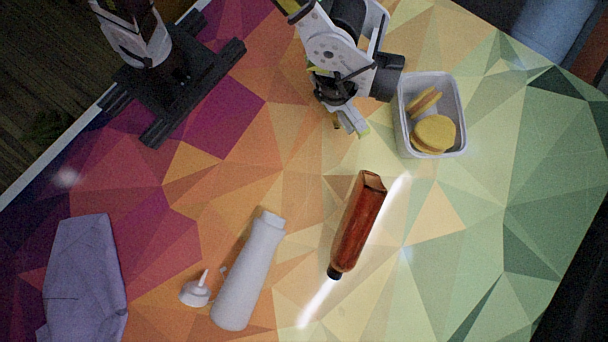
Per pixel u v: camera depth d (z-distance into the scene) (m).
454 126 0.436
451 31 0.552
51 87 1.506
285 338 0.430
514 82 0.528
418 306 0.441
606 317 0.504
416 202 0.477
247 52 0.539
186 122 0.507
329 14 0.224
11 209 0.471
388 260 0.456
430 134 0.405
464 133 0.435
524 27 1.606
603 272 0.557
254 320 0.435
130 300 0.440
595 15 1.574
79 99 1.491
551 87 0.526
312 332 0.432
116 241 0.460
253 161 0.491
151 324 0.433
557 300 0.602
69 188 0.479
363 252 0.458
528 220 0.471
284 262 0.454
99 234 0.451
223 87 0.523
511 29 1.602
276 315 0.437
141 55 0.383
